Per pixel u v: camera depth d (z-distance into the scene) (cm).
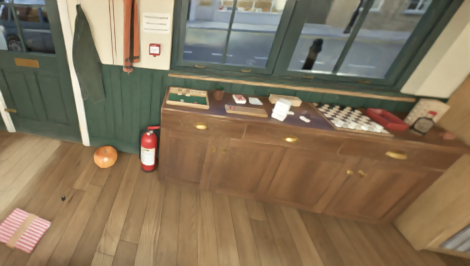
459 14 112.7
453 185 119.1
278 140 127.9
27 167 190.6
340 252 134.5
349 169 126.8
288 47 140.5
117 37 154.8
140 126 191.5
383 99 135.4
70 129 214.3
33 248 131.1
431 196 128.6
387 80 138.5
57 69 181.3
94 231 142.3
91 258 128.1
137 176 184.5
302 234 143.9
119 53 160.7
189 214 154.6
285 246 136.8
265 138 129.2
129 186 175.1
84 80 162.9
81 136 215.6
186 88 160.2
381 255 133.5
